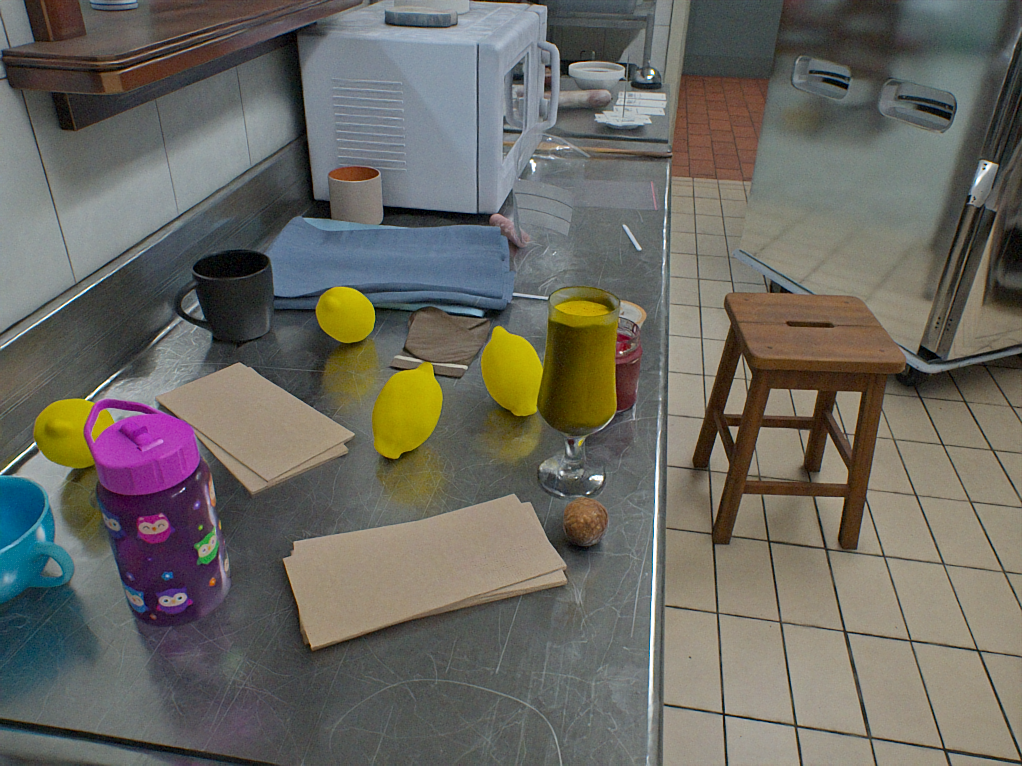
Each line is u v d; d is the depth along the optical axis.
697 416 2.403
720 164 4.591
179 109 0.995
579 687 0.561
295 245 1.123
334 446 0.783
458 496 0.731
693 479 2.147
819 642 1.693
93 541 0.673
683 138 5.047
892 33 2.293
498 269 1.092
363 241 1.195
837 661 1.652
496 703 0.549
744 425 1.793
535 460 0.779
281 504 0.717
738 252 3.080
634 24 3.216
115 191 0.891
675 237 3.624
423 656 0.580
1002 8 1.993
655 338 0.995
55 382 0.804
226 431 0.799
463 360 0.935
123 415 0.829
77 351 0.831
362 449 0.789
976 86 2.089
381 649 0.585
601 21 3.230
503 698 0.552
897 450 2.282
